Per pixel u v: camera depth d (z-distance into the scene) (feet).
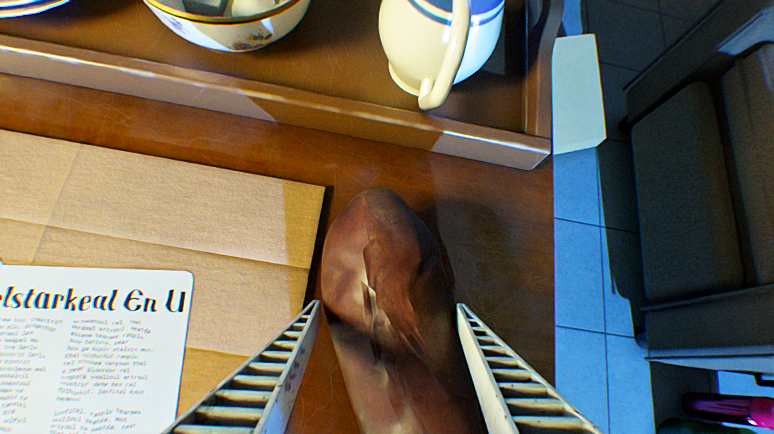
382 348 0.586
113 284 0.716
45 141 0.782
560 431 0.375
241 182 0.810
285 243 0.784
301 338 0.534
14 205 0.737
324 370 0.734
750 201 2.685
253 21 0.736
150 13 0.896
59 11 0.867
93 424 0.644
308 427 0.701
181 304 0.722
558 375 3.341
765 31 2.740
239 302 0.738
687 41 3.298
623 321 3.568
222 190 0.800
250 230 0.782
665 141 3.344
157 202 0.775
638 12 4.856
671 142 3.278
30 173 0.759
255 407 0.414
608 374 3.399
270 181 0.819
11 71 0.816
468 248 0.846
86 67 0.772
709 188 2.872
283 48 0.913
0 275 0.693
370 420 0.599
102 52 0.776
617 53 4.586
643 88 3.750
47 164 0.769
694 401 3.286
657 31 4.797
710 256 2.758
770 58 2.731
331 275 0.653
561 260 3.672
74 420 0.642
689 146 3.092
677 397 3.416
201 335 0.712
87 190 0.764
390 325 0.586
